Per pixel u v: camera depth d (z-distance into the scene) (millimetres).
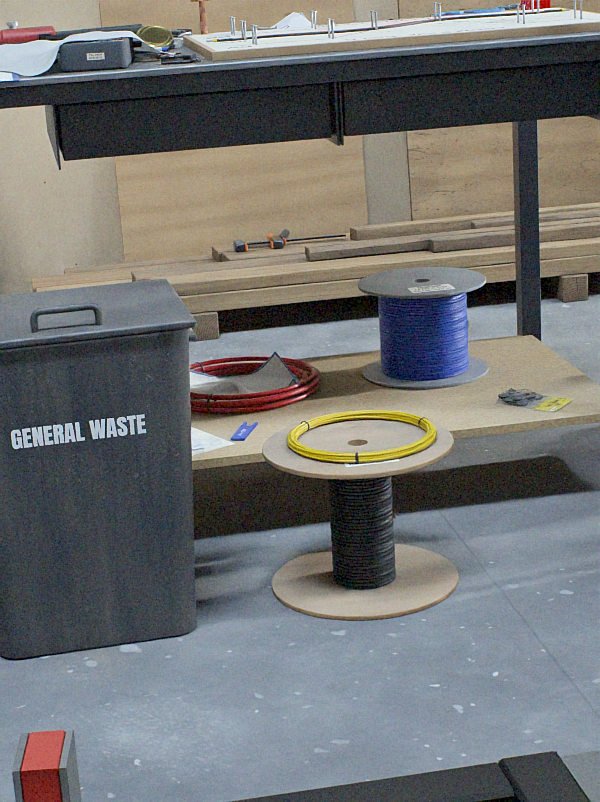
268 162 5291
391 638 2690
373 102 3008
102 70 2833
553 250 4768
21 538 2630
